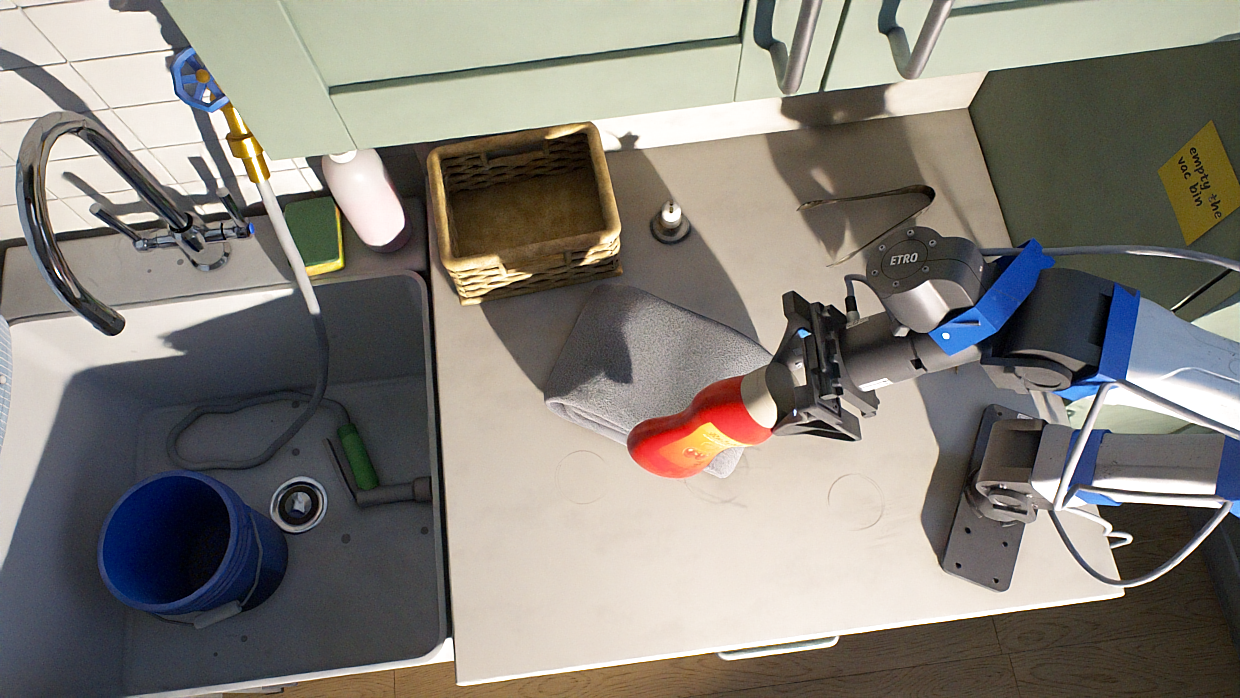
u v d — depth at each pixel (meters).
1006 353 0.606
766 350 0.993
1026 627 1.770
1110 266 0.874
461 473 0.985
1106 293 0.593
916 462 0.972
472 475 0.984
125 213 1.140
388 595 1.294
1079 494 0.779
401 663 0.964
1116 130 0.836
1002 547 0.926
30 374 1.168
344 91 0.504
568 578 0.941
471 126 0.546
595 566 0.944
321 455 1.372
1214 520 0.673
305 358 1.313
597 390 0.953
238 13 0.438
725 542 0.949
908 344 0.661
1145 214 0.809
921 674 1.746
